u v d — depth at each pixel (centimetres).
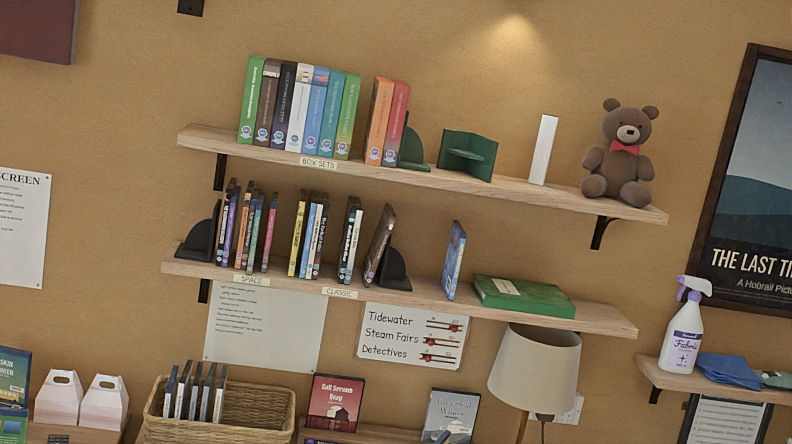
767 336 234.3
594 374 231.7
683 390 216.5
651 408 236.2
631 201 202.6
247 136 188.6
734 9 210.2
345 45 202.8
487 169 198.5
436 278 220.0
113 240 208.9
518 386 205.4
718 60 213.1
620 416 235.9
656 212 201.8
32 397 216.9
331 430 218.5
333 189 211.3
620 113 202.8
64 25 191.1
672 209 221.9
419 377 226.6
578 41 208.3
